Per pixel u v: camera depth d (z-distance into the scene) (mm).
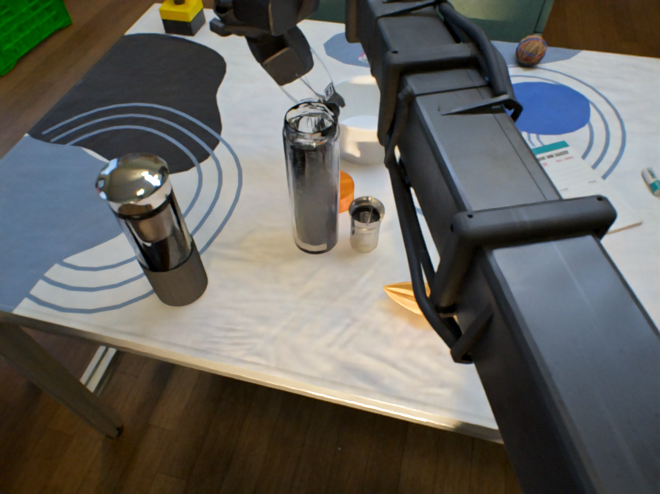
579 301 151
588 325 146
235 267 634
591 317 147
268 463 1168
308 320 583
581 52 944
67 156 777
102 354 1114
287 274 626
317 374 540
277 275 625
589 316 148
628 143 775
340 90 766
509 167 192
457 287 186
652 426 127
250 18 453
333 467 1160
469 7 1048
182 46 982
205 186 729
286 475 1151
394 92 243
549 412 132
